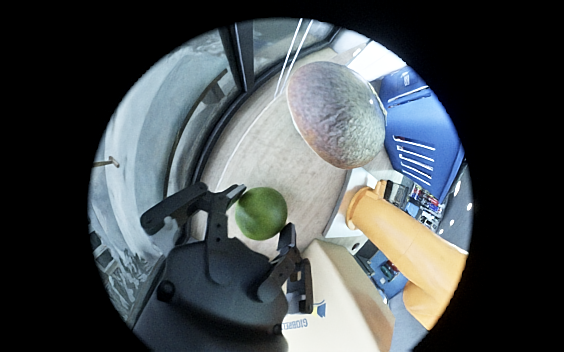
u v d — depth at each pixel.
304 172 0.159
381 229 0.119
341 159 0.069
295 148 0.139
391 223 0.101
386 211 0.118
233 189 0.097
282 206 0.116
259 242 0.209
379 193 0.158
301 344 0.080
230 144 0.405
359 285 0.127
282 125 0.118
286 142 0.133
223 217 0.058
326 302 0.122
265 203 0.104
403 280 1.302
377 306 0.073
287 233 0.117
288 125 0.120
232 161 0.131
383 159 0.170
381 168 0.182
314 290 0.161
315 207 0.194
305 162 0.152
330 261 0.170
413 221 0.065
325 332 0.076
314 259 0.206
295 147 0.138
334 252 0.215
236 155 0.128
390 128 0.081
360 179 0.168
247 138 0.120
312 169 0.159
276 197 0.115
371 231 0.142
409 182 1.695
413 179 0.115
